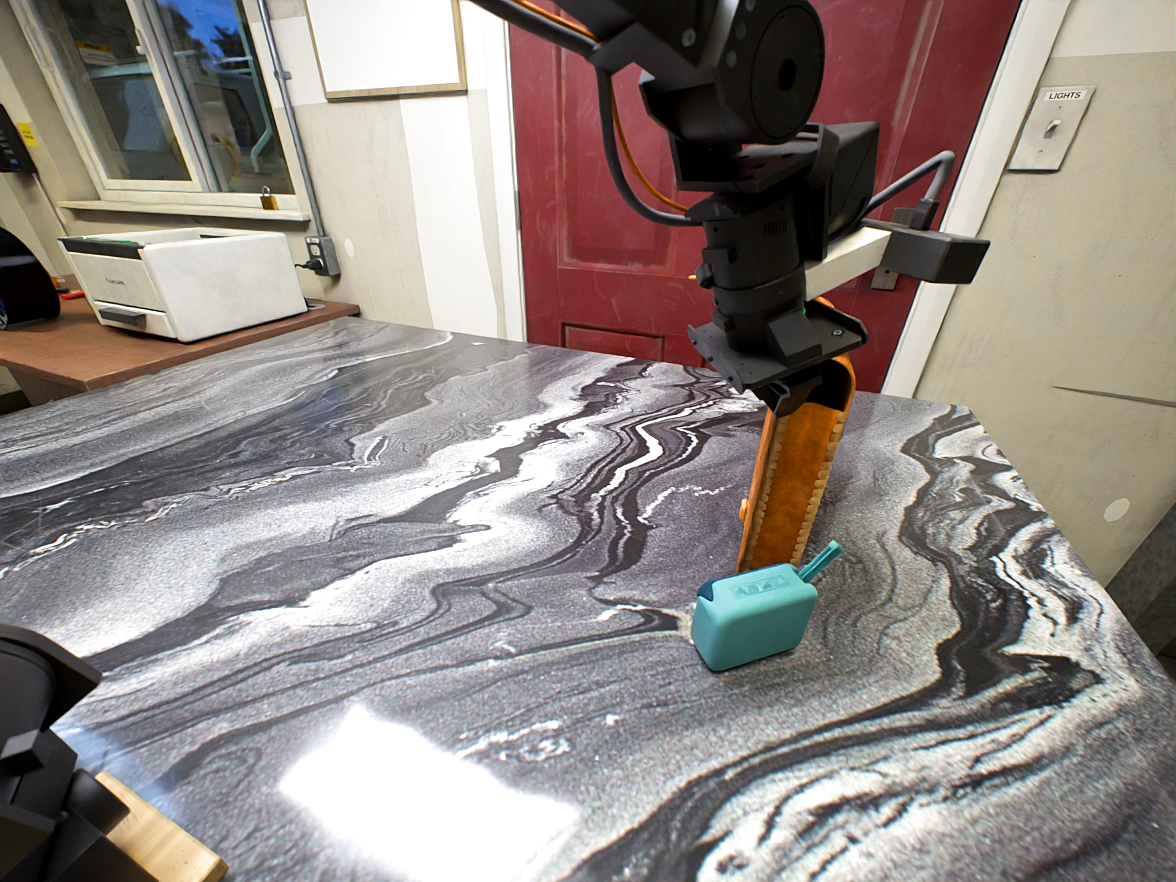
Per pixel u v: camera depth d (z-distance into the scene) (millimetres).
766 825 307
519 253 1208
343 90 1172
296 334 1249
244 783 324
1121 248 781
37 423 788
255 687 385
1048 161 761
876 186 878
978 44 738
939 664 411
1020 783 330
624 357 1116
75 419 802
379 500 611
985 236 840
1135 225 762
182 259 1077
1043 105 735
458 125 1114
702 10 210
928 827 307
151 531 553
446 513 588
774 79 230
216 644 420
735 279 304
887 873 286
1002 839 301
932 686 393
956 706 378
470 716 367
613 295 1165
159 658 407
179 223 1663
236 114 5148
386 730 357
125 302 1136
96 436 751
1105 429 904
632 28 200
